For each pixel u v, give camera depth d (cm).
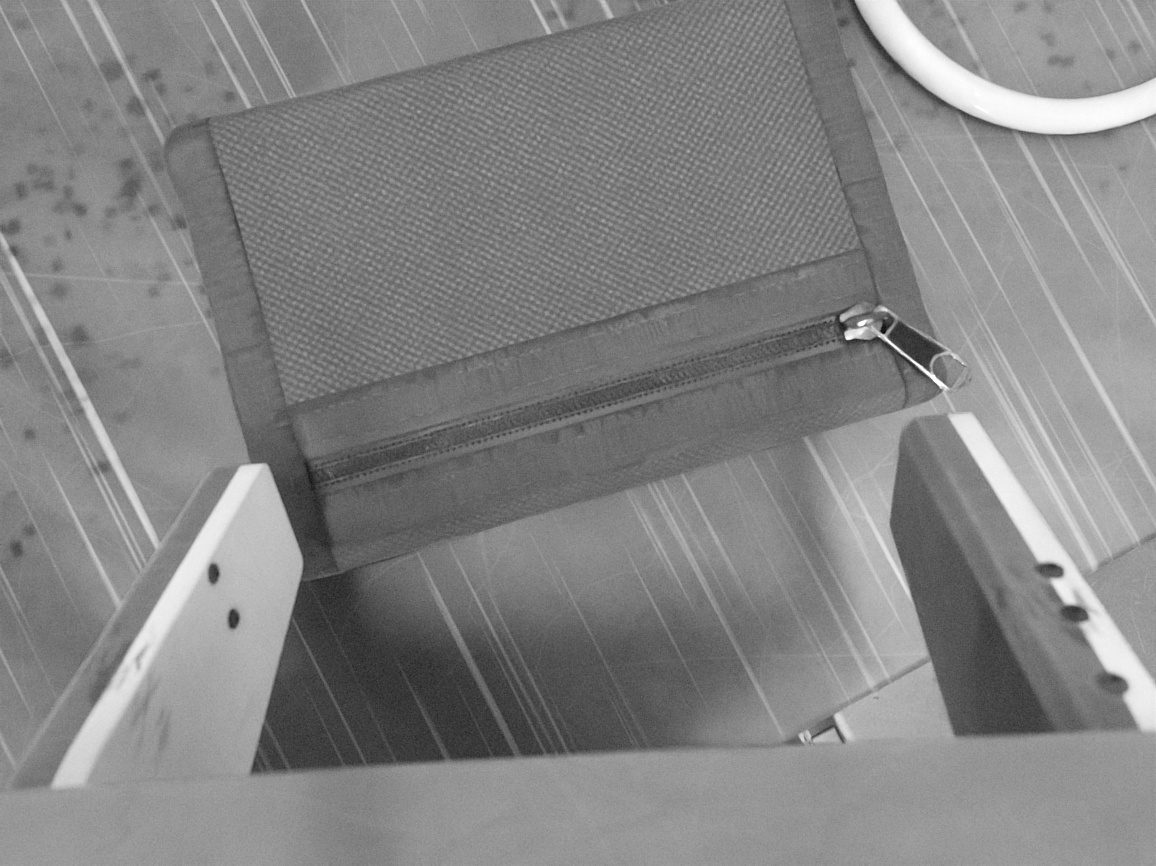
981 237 20.1
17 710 18.4
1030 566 10.2
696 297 17.5
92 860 7.1
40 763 9.2
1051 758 7.0
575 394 17.3
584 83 17.7
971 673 10.8
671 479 19.4
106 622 18.6
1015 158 20.2
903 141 20.1
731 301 17.5
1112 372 20.0
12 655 18.4
